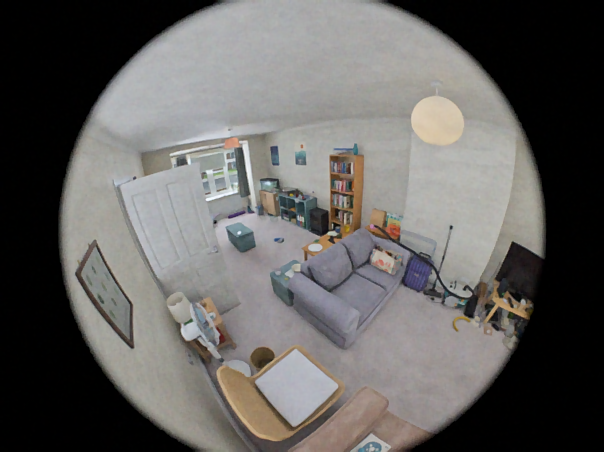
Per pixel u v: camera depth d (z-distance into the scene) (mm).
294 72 826
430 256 2256
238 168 5001
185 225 1682
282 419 888
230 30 347
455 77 562
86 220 496
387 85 989
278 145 4755
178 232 1642
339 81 995
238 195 5754
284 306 2414
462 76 512
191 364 1228
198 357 1563
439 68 536
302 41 492
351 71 809
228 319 2211
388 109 1834
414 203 2360
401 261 2373
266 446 855
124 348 446
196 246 1828
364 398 881
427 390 1135
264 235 4372
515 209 1453
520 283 1240
